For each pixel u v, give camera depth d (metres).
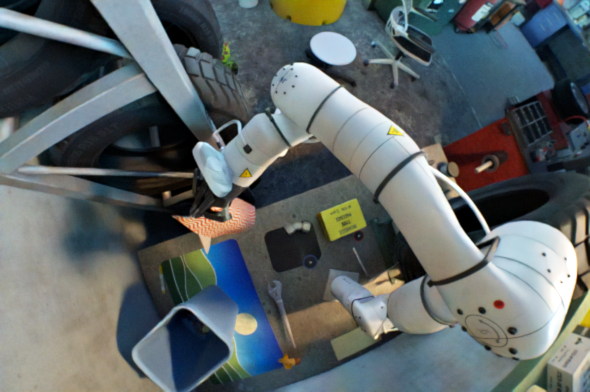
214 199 0.372
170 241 0.745
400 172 0.163
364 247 0.791
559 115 1.404
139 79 0.214
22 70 0.150
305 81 0.218
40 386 0.205
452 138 1.918
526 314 0.081
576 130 0.899
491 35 2.433
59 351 0.279
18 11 0.145
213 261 0.743
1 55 0.127
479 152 1.306
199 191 0.391
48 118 0.191
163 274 0.719
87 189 0.415
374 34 2.085
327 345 0.717
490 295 0.101
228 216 0.387
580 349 0.181
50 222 0.390
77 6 0.132
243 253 0.758
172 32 0.919
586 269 0.179
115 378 0.380
